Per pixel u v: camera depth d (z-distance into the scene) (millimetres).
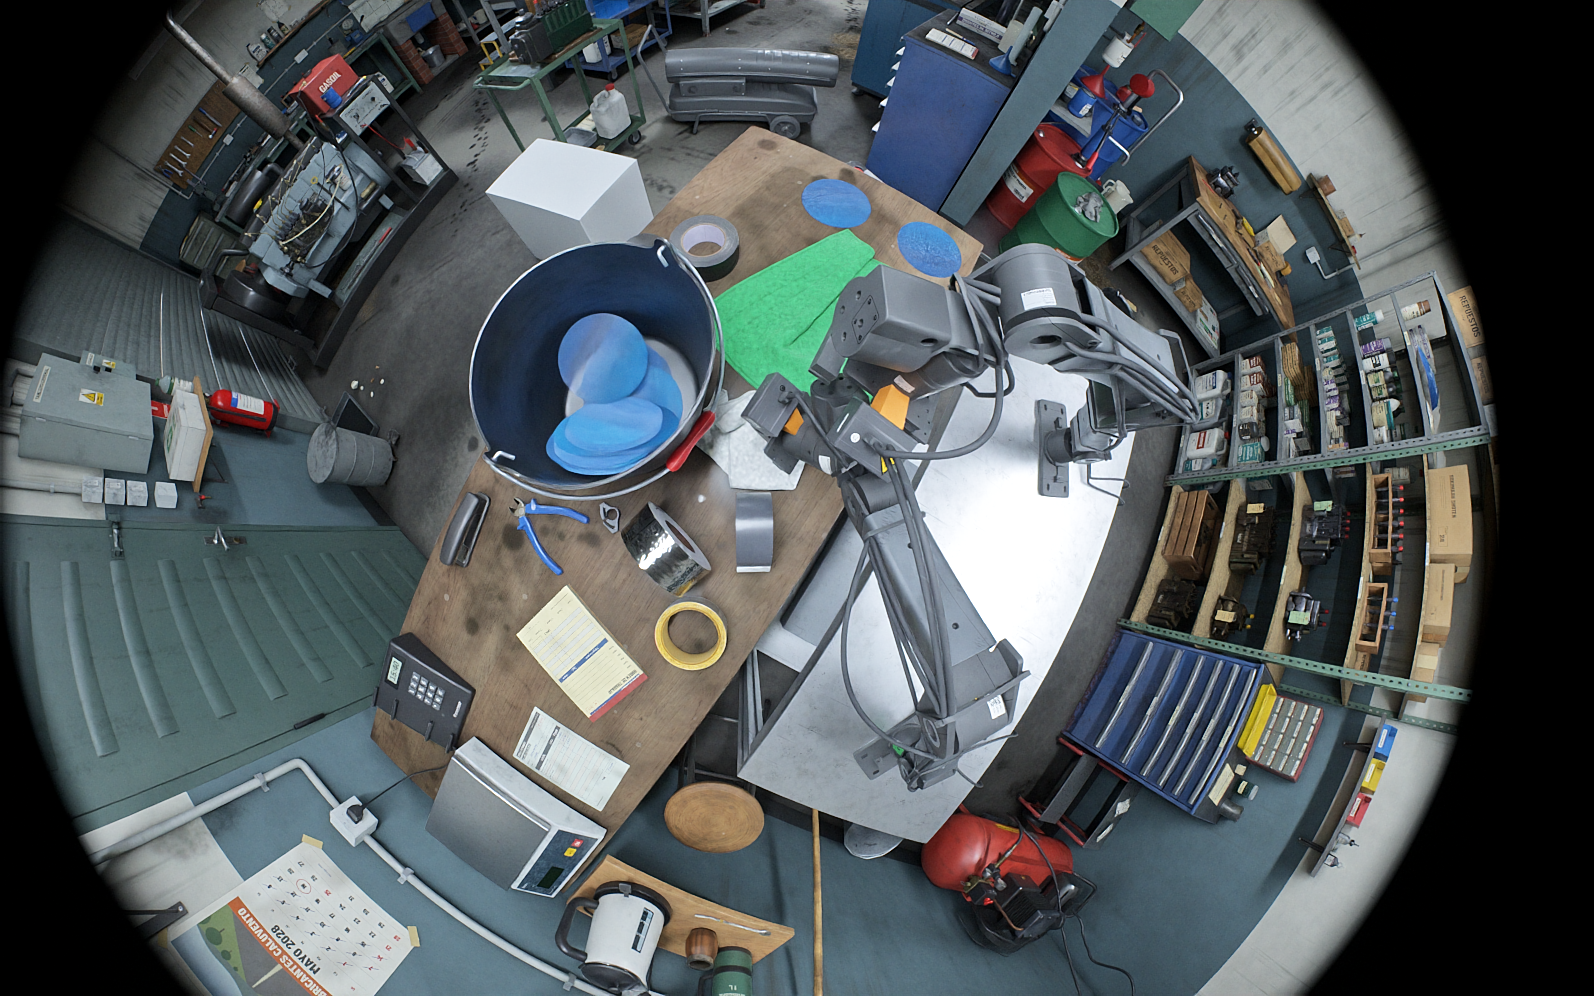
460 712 594
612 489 649
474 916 408
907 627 303
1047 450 618
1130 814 1016
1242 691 670
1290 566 658
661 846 940
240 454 858
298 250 1093
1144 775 895
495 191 1161
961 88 940
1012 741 1516
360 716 652
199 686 273
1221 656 851
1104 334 189
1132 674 1270
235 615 488
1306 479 780
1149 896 594
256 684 433
